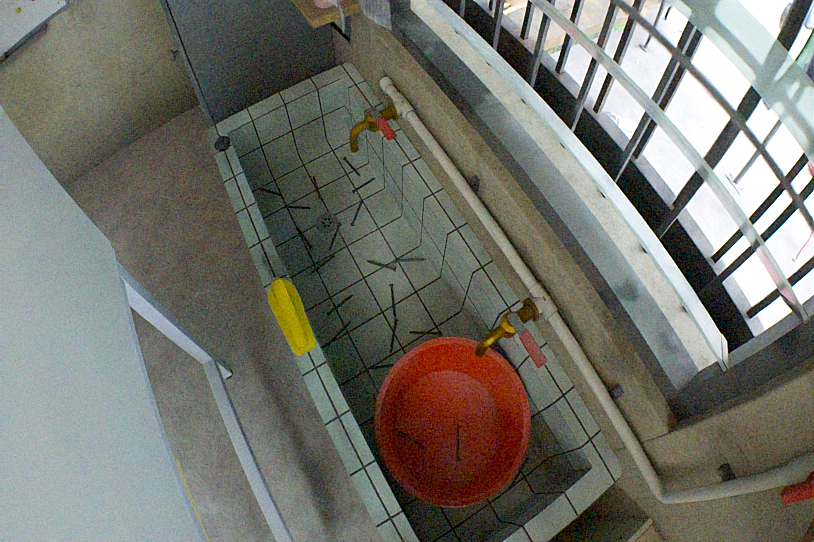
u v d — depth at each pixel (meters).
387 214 1.221
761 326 0.598
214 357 1.460
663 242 0.772
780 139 2.228
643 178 0.739
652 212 0.772
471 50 0.935
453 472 0.927
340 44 1.234
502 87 0.882
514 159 0.748
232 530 1.372
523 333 0.697
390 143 1.073
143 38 1.774
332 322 1.088
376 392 1.012
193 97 2.217
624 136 0.776
